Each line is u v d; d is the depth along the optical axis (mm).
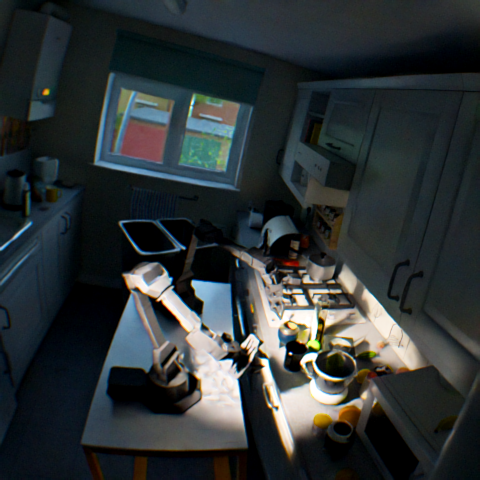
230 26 1670
